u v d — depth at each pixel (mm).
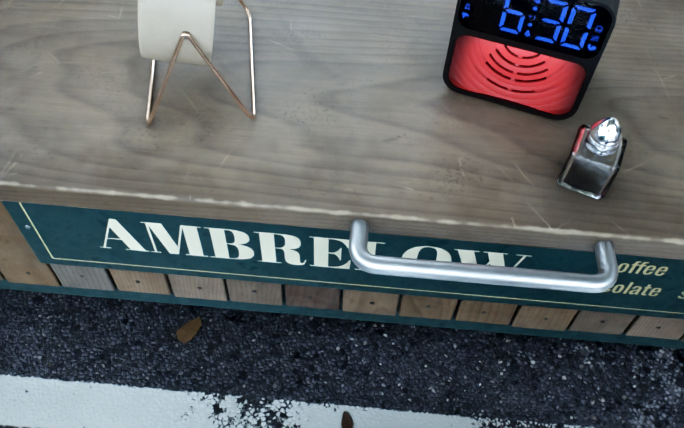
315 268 1039
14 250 1089
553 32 419
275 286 1119
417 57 507
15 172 420
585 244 418
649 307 1056
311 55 503
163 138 443
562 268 985
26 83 470
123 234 1002
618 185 435
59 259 1077
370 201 418
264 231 967
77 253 1058
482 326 1201
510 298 1066
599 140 398
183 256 1040
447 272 395
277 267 1045
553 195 427
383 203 417
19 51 491
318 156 439
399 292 1079
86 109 457
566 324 1146
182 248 1022
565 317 1127
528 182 433
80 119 451
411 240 957
